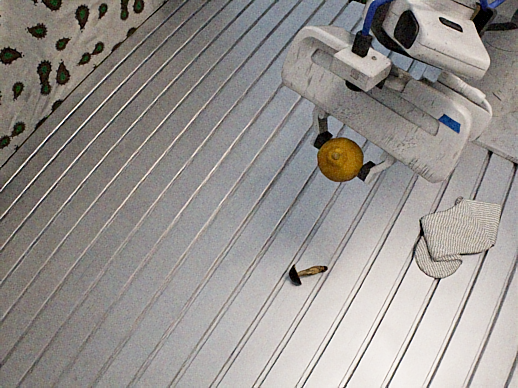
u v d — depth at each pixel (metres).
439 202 0.707
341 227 0.704
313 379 0.595
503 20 0.605
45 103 0.881
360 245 0.685
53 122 0.891
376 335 0.614
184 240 0.723
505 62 0.656
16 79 0.785
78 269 0.717
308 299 0.664
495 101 0.733
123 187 0.788
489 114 0.313
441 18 0.273
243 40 0.945
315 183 0.749
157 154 0.816
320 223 0.724
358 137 0.786
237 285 0.678
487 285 0.628
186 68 0.926
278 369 0.607
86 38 0.893
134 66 0.945
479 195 0.703
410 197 0.716
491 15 0.299
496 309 0.620
